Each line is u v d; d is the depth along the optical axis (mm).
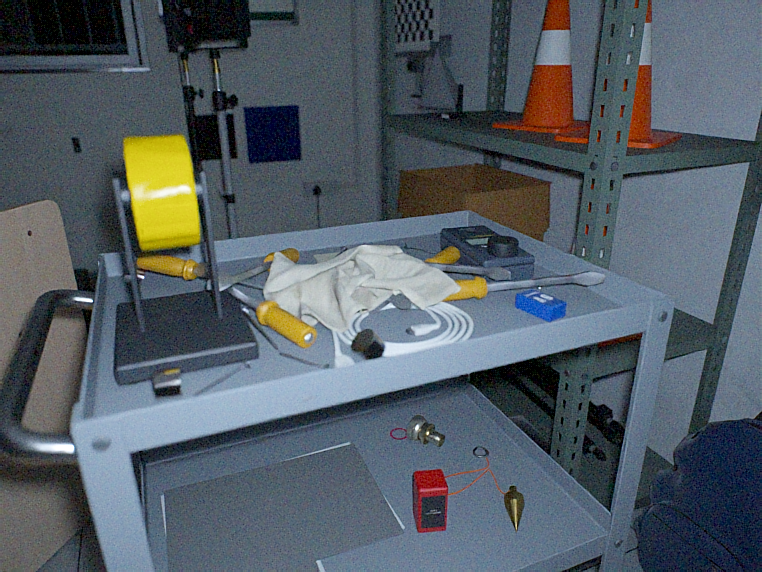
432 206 1552
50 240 1168
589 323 534
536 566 634
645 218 1337
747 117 1075
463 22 1925
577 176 1527
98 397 461
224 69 2437
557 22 1199
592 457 1375
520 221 1490
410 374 472
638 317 558
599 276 633
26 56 2231
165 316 556
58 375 1222
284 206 2746
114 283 703
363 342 499
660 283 1325
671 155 935
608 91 852
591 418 1474
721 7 1089
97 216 2441
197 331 524
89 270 2502
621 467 630
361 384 456
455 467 825
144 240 473
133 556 425
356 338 508
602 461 1361
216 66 1670
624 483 640
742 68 1070
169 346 497
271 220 2744
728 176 1129
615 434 1397
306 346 535
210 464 837
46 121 2251
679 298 1282
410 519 732
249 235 2728
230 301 589
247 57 2456
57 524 1260
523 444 854
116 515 408
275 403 431
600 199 903
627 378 1468
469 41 1908
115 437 388
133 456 1583
